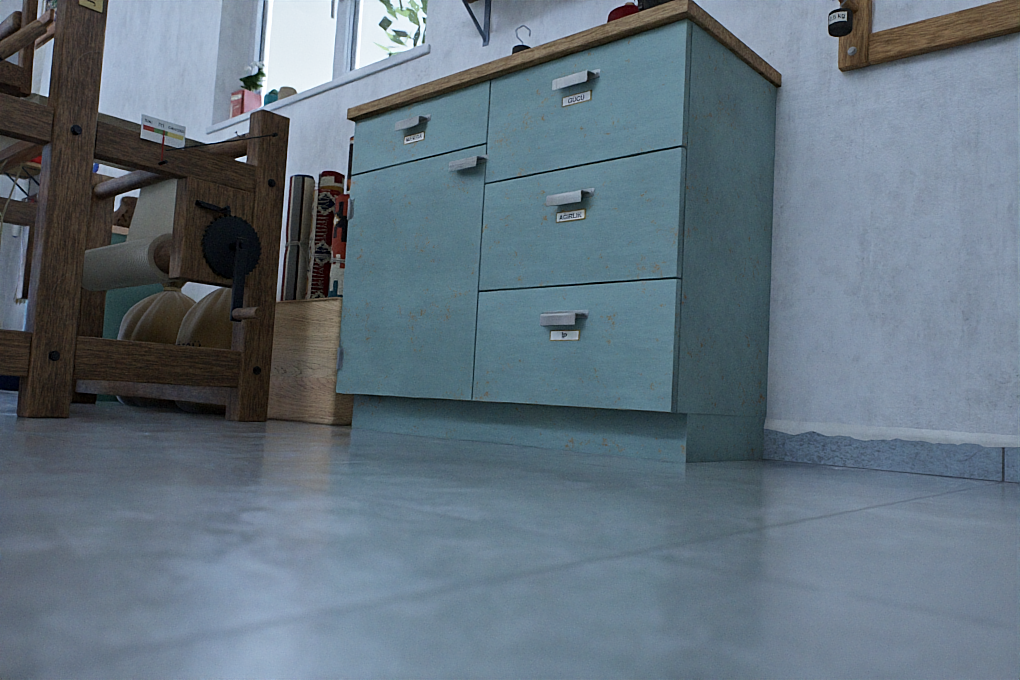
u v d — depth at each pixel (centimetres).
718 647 32.4
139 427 162.1
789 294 170.8
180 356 201.7
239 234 211.8
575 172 161.5
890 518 78.8
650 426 151.3
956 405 147.8
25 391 176.4
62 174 180.7
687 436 146.3
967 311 148.0
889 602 42.1
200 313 269.7
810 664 30.8
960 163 151.1
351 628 32.2
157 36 399.3
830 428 161.8
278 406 239.7
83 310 293.5
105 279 252.6
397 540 52.2
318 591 37.8
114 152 190.0
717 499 87.3
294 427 198.0
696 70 149.5
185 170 203.1
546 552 50.8
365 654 29.1
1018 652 34.1
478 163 180.5
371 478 89.3
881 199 160.0
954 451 146.4
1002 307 144.3
